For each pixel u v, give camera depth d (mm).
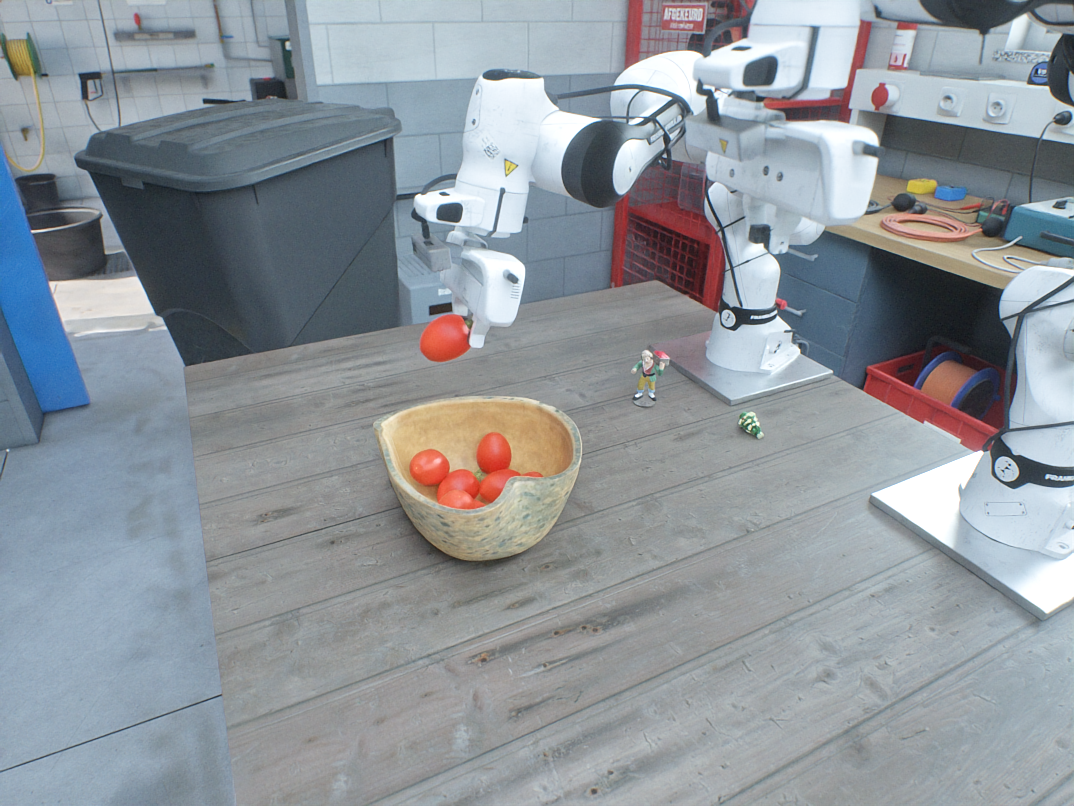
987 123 2039
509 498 901
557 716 781
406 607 924
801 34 539
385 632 886
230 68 6016
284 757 735
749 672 833
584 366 1545
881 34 2479
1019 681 818
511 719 778
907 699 799
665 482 1169
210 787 1441
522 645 869
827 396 1430
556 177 820
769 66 546
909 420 1347
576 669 838
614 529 1064
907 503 1094
